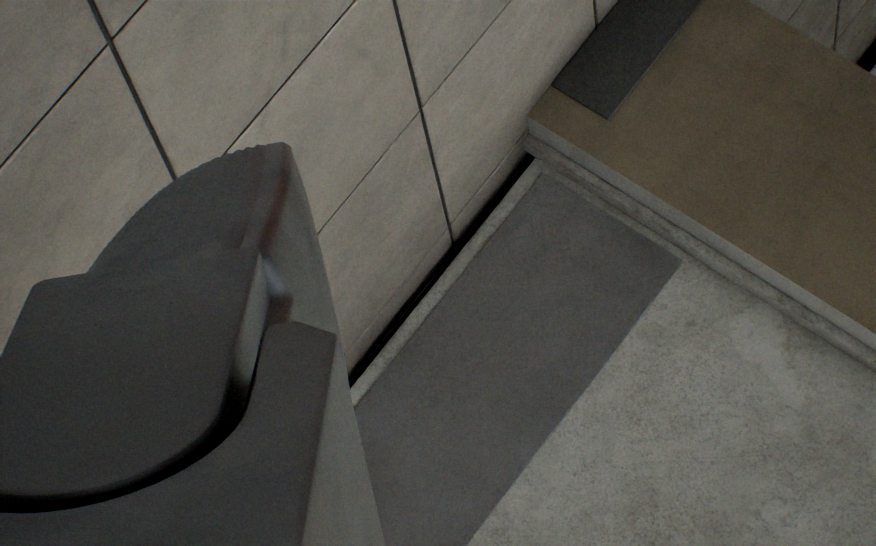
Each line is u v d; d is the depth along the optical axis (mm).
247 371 128
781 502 2184
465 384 2264
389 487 2230
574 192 2336
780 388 2230
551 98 2310
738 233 2231
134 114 1632
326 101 1891
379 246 2169
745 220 2236
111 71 1572
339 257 2101
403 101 2025
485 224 2332
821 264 2210
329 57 1849
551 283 2297
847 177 2243
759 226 2232
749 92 2291
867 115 2268
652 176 2265
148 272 137
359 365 2302
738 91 2292
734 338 2255
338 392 123
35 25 1459
